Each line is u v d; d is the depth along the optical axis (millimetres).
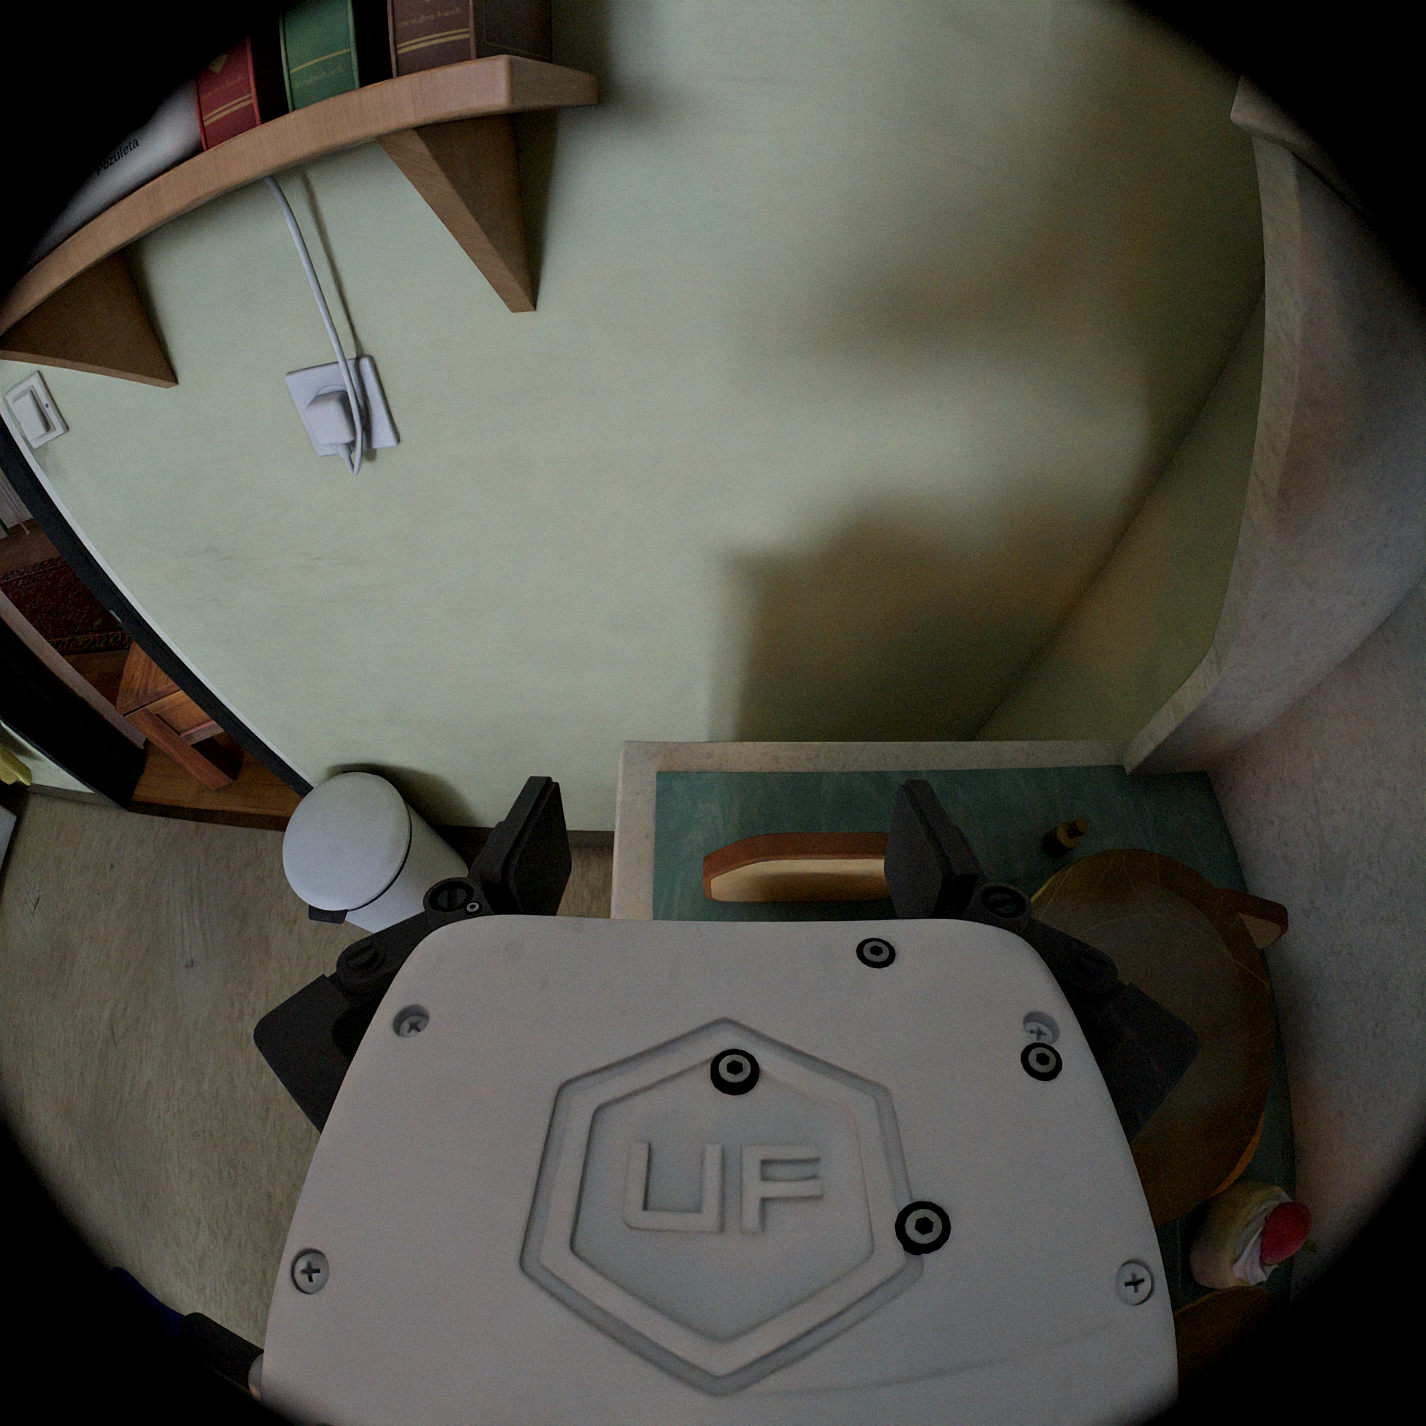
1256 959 184
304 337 315
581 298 329
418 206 255
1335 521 161
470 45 106
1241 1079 160
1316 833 268
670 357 372
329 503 452
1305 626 223
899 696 760
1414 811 188
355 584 544
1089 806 360
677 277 321
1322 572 188
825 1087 56
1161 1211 131
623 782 358
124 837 1086
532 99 124
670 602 598
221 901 1049
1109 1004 84
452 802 1031
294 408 364
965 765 377
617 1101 55
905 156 245
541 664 680
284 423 373
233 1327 494
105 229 91
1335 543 171
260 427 370
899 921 80
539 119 221
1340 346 98
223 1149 745
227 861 1104
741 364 379
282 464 406
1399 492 138
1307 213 68
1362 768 232
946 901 110
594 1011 65
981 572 562
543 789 137
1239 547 203
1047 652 664
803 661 691
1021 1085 54
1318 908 256
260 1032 75
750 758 372
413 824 881
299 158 108
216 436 365
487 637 633
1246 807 337
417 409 387
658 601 596
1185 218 236
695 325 352
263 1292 579
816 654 679
